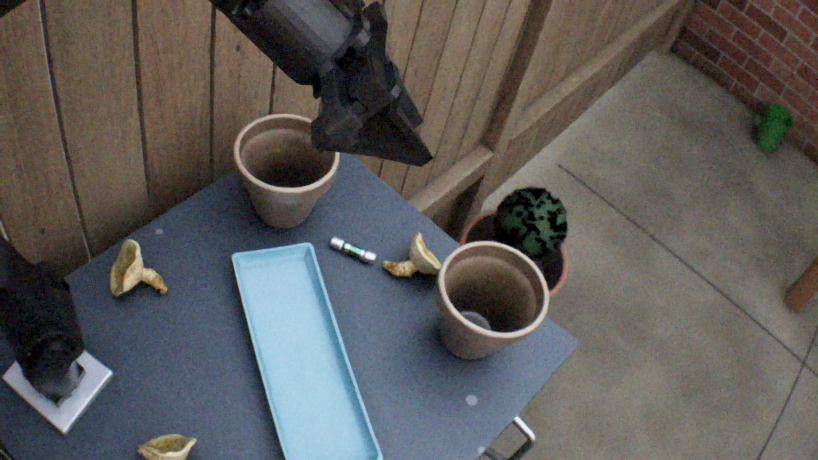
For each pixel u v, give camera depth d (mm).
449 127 1563
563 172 2397
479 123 1704
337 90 395
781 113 2685
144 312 710
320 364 707
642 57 2857
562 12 1548
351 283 787
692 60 3011
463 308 777
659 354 1950
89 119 710
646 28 2360
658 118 2702
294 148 826
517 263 735
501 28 1449
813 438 1760
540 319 679
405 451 660
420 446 667
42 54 604
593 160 2465
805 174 2668
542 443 1707
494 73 1575
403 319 767
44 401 598
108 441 601
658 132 2643
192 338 703
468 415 699
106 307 704
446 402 706
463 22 1287
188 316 719
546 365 754
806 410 1843
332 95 379
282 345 713
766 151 2712
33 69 605
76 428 600
